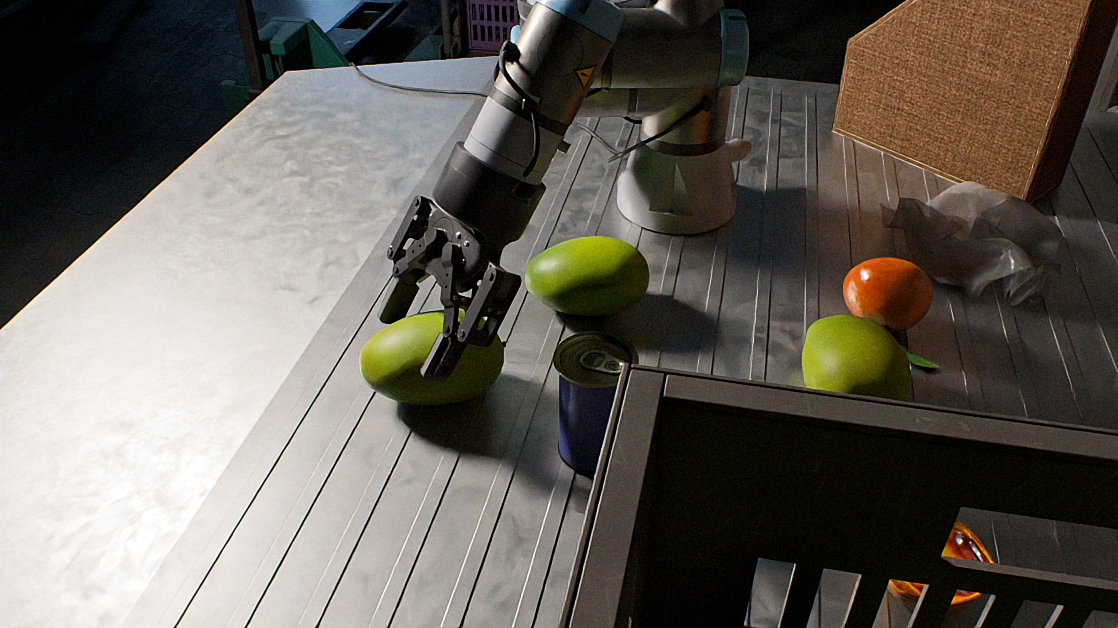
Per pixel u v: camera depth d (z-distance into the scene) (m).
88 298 0.940
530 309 0.851
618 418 0.310
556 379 0.774
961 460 0.305
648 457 0.295
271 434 0.723
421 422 0.733
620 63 0.716
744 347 0.806
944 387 0.763
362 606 0.597
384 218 0.982
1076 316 0.839
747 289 0.874
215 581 0.612
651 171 0.932
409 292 0.746
